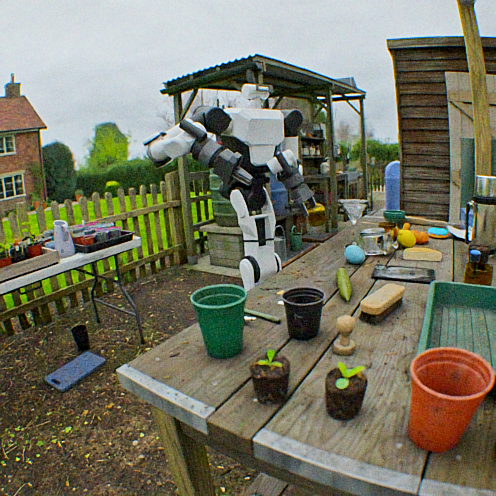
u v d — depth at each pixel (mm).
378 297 700
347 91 5483
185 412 477
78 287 2801
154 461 1224
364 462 341
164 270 3814
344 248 1253
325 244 1329
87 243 1743
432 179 2757
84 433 1365
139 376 557
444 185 2699
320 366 555
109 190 15518
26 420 1400
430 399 312
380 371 517
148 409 1563
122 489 1063
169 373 566
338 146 4434
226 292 655
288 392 496
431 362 385
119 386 1750
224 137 1472
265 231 1652
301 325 631
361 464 339
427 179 2785
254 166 1472
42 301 2492
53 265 1564
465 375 360
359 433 391
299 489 813
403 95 2674
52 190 17375
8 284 1346
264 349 626
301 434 405
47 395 1631
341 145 10333
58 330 2439
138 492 1055
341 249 1243
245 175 1030
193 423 474
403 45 2443
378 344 598
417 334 610
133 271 3396
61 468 1123
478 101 1324
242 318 601
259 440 401
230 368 573
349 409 410
